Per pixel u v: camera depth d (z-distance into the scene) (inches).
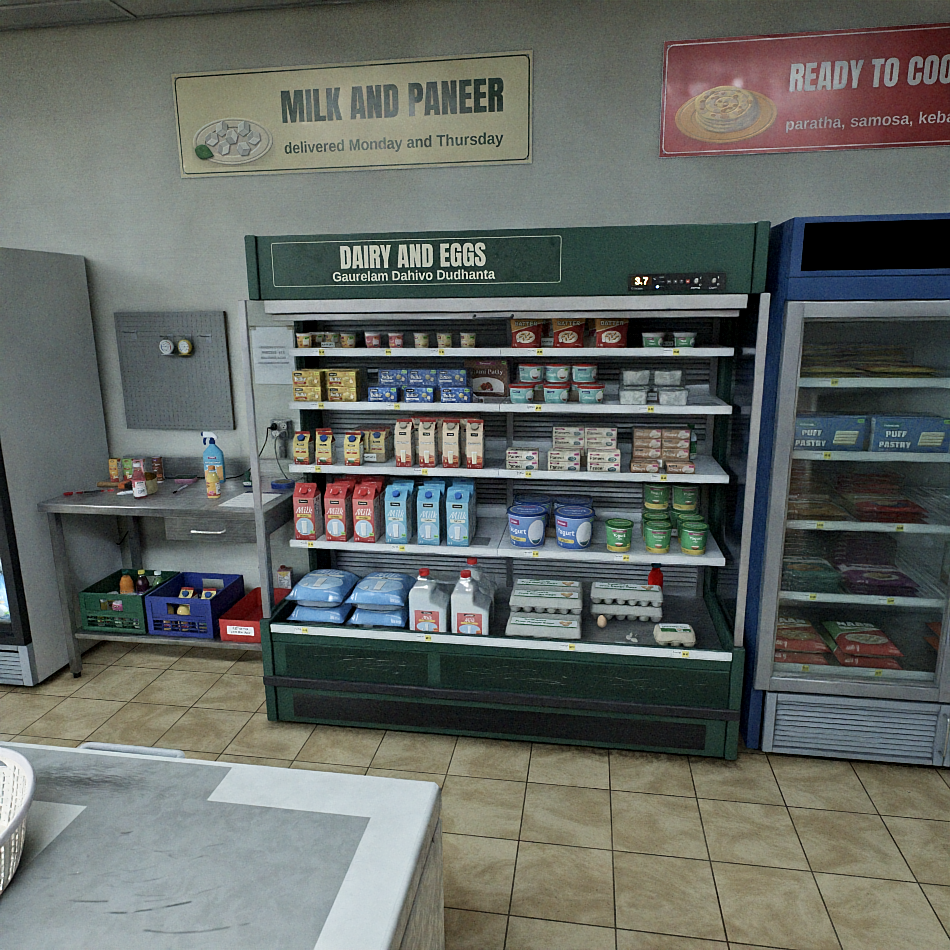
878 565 111.76
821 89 117.41
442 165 129.36
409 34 125.72
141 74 134.60
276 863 44.32
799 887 86.07
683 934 79.80
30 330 128.75
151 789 51.31
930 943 78.35
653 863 90.01
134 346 145.99
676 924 81.10
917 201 119.07
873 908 82.96
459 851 92.35
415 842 45.99
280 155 133.51
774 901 84.08
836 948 77.86
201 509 123.66
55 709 126.40
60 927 39.87
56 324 134.98
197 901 41.53
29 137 140.73
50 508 128.25
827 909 82.89
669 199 124.97
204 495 132.98
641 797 102.14
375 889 42.25
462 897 85.13
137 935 39.31
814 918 81.70
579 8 120.66
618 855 91.39
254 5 127.41
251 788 51.30
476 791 103.78
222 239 139.13
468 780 106.21
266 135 133.11
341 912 40.66
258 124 132.90
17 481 126.70
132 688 133.18
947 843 92.82
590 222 127.85
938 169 117.58
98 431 147.32
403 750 113.60
